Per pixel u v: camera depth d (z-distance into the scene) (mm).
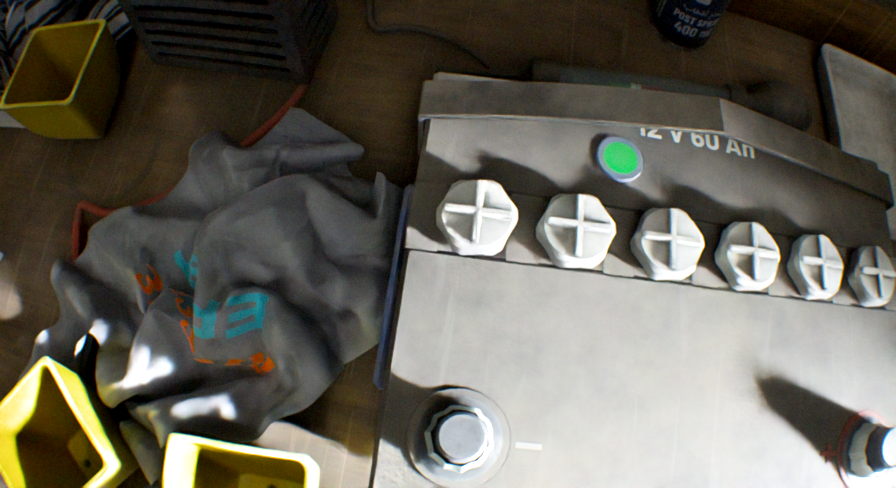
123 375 338
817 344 202
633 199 223
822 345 202
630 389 197
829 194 227
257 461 343
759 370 199
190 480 311
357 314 377
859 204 226
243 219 336
